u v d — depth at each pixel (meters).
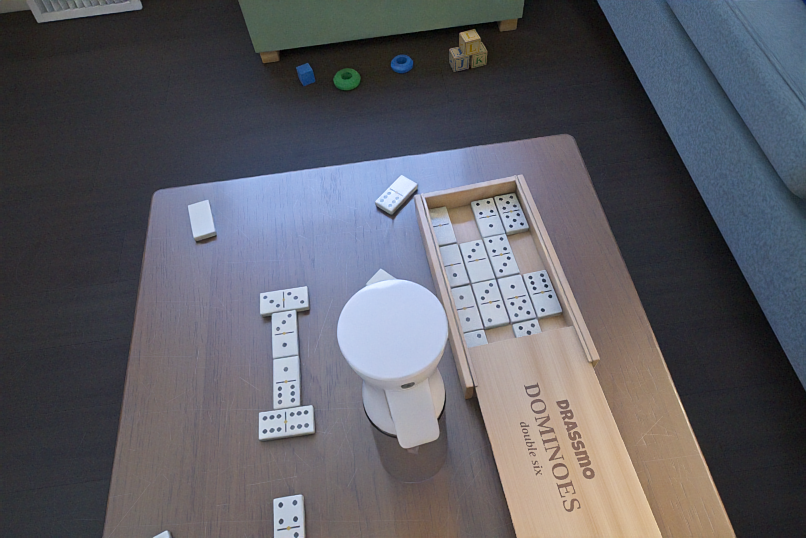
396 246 0.577
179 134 1.298
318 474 0.462
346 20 1.333
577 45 1.380
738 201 0.831
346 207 0.608
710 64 0.824
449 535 0.432
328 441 0.475
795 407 0.887
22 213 1.198
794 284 0.739
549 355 0.475
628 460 0.427
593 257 0.556
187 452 0.478
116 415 0.947
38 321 1.054
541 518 0.409
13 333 1.043
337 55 1.415
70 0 1.538
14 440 0.934
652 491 0.440
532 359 0.474
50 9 1.547
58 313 1.060
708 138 0.884
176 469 0.471
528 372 0.468
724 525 0.424
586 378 0.463
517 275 0.536
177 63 1.436
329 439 0.476
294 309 0.538
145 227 1.158
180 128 1.308
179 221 0.612
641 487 0.416
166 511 0.453
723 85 0.801
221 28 1.504
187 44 1.475
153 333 0.540
